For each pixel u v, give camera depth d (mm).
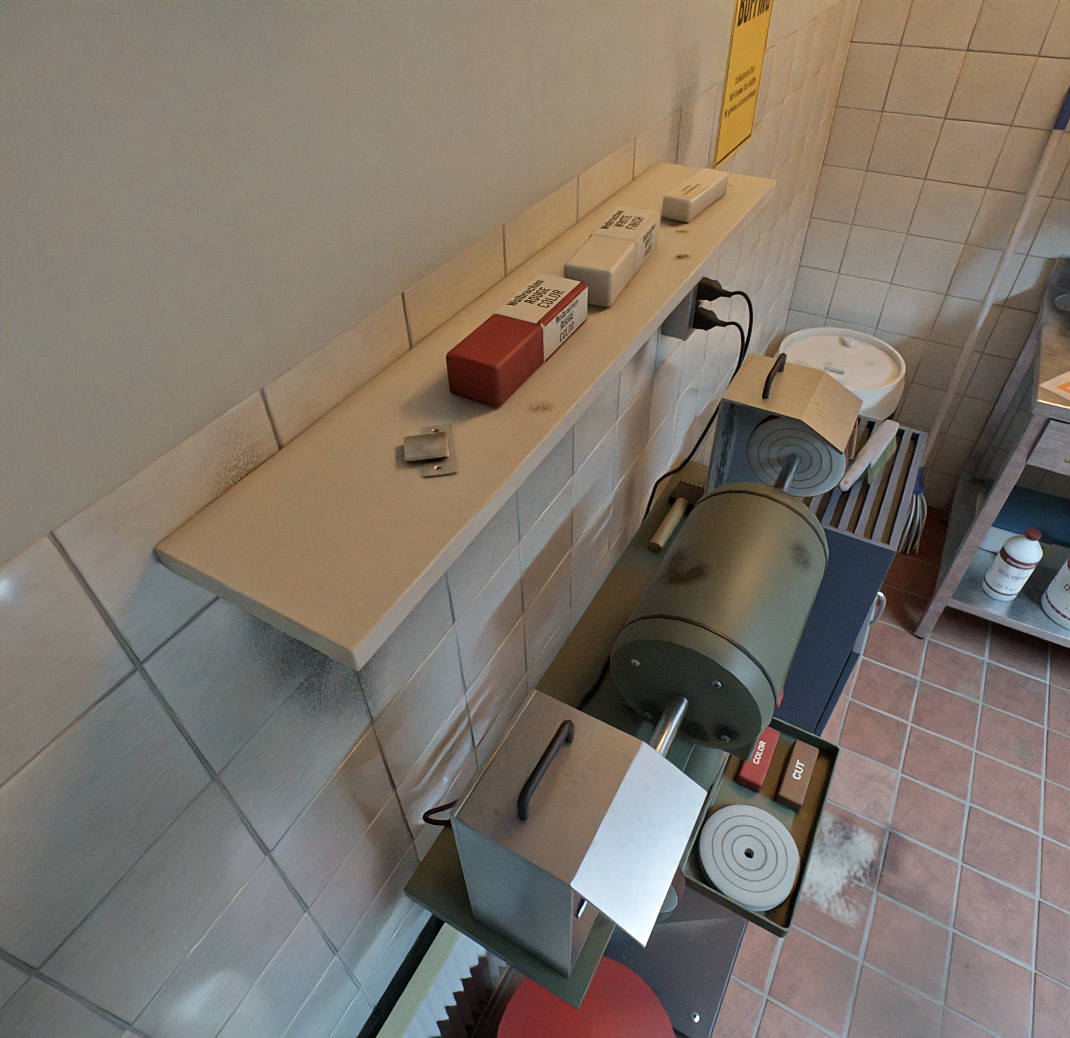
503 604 975
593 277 630
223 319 430
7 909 428
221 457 463
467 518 448
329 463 492
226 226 411
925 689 1976
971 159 1857
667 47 861
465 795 611
